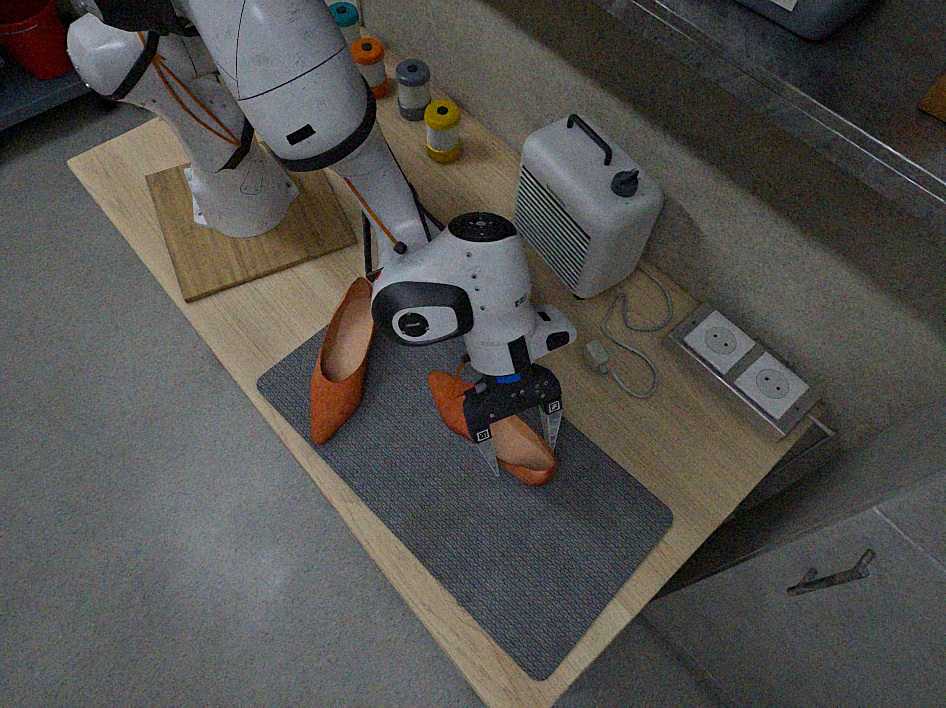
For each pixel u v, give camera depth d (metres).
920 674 0.777
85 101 2.297
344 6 1.258
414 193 0.713
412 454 0.911
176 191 1.123
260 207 1.051
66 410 1.718
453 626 0.806
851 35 0.504
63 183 2.106
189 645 1.453
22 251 1.967
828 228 0.794
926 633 0.720
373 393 0.955
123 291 1.909
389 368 0.977
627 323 1.030
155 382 1.768
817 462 1.077
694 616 1.259
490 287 0.643
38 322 1.847
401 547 0.851
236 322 1.010
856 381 0.905
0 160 2.144
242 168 0.976
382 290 0.650
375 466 0.900
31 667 1.420
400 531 0.857
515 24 1.014
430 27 1.199
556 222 0.958
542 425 0.862
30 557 1.532
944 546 0.618
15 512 1.582
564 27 0.937
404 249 0.678
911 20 0.517
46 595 1.493
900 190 0.455
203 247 1.066
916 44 0.502
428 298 0.638
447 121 1.111
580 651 0.797
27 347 1.806
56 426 1.695
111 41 0.749
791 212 0.822
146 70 0.778
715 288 1.018
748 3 0.509
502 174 1.187
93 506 1.597
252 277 1.044
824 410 0.974
